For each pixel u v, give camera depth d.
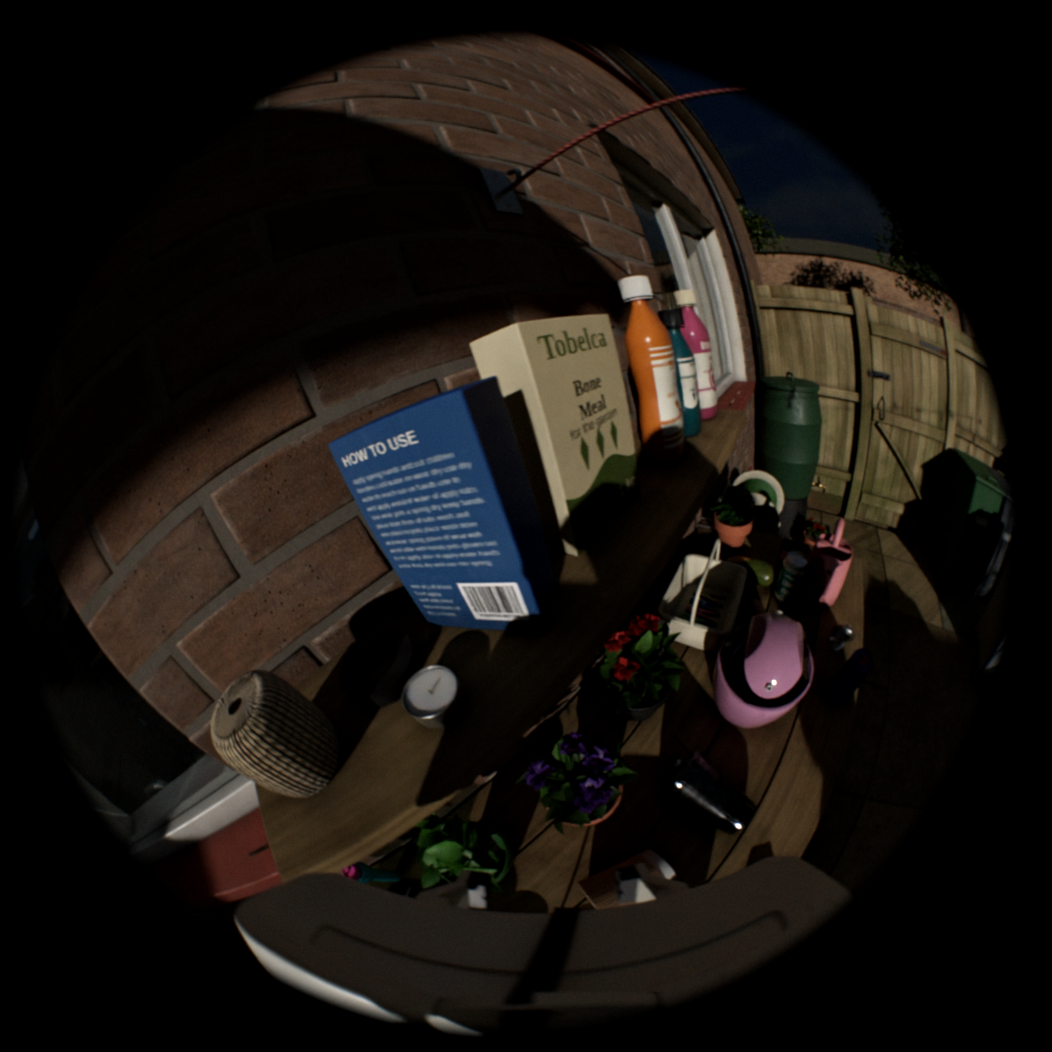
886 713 0.482
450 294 0.236
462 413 0.131
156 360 0.089
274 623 0.200
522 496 0.183
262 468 0.175
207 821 0.158
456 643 0.219
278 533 0.193
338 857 0.087
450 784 0.131
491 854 0.246
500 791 0.426
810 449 1.323
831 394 1.268
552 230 0.280
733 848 0.203
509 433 0.172
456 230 0.212
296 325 0.161
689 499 0.282
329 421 0.205
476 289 0.251
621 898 0.064
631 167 0.445
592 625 0.197
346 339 0.192
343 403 0.208
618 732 0.467
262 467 0.175
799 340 1.278
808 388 1.144
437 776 0.133
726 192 1.749
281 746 0.108
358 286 0.180
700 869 0.198
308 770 0.117
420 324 0.228
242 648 0.181
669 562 0.757
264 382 0.160
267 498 0.183
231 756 0.087
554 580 0.232
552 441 0.212
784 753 0.290
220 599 0.167
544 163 0.159
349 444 0.158
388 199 0.155
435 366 0.251
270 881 0.127
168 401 0.109
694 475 0.318
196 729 0.143
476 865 0.228
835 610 0.438
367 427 0.148
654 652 0.430
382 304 0.201
